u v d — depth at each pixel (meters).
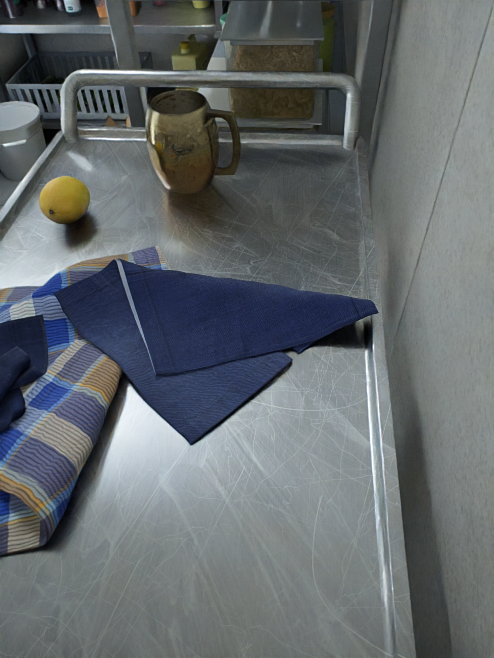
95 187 0.738
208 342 0.524
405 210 0.640
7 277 0.610
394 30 0.806
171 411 0.472
